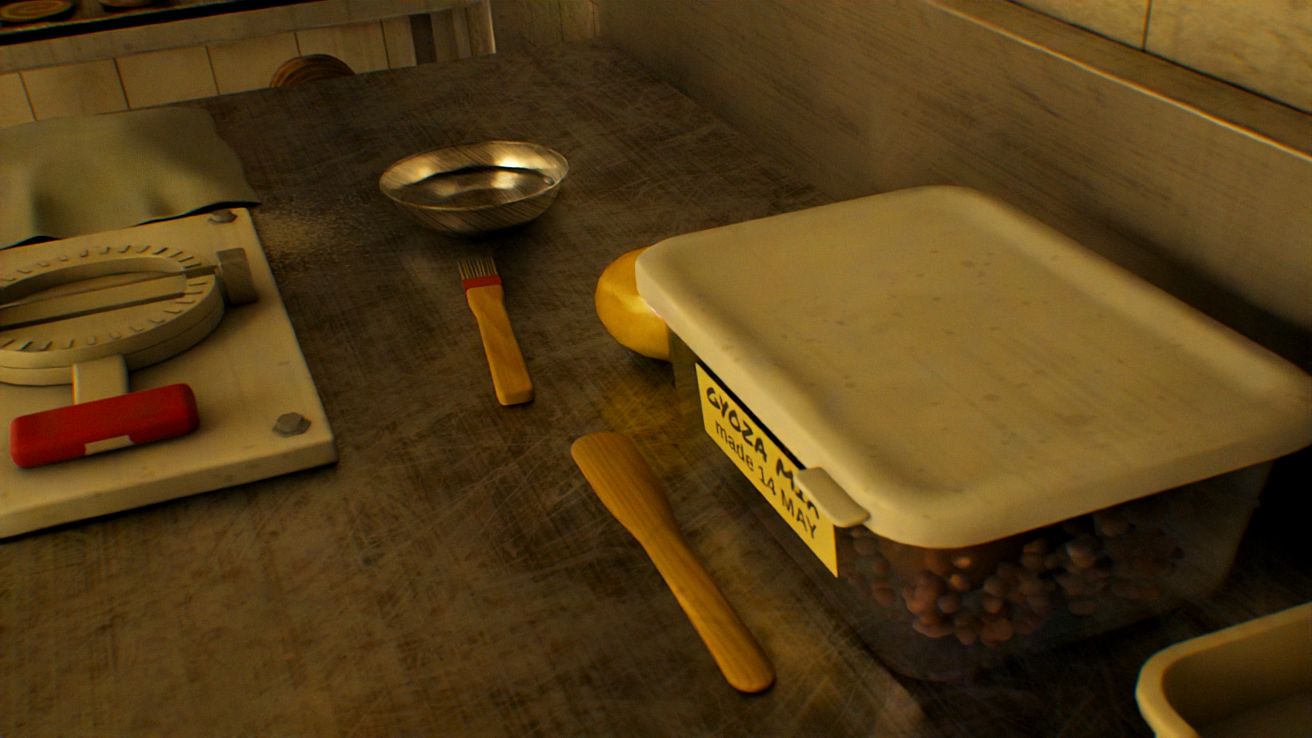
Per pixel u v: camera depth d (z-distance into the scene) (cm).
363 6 115.2
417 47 153.8
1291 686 38.0
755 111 85.5
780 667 45.1
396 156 89.2
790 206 78.3
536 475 55.8
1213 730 37.1
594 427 58.8
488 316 66.6
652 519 52.0
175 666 46.9
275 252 76.9
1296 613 37.1
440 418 60.2
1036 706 42.9
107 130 86.7
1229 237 49.1
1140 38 55.3
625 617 47.8
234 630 48.4
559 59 105.7
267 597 49.9
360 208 81.8
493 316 66.6
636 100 96.1
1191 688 36.6
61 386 61.7
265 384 60.7
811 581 48.9
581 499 54.2
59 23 108.9
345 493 55.5
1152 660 35.9
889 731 42.3
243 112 98.9
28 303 64.6
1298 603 46.4
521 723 43.6
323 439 56.6
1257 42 49.5
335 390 62.9
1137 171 52.9
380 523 53.5
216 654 47.3
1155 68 53.0
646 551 50.7
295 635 48.0
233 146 92.7
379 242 77.2
